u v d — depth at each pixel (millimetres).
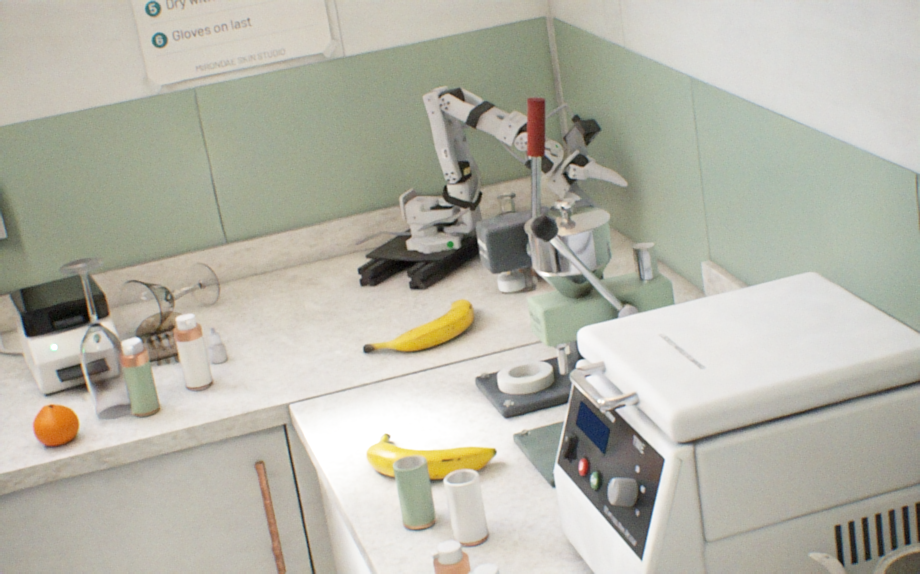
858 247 1998
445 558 1815
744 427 1601
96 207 2818
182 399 2427
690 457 1580
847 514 1643
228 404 2384
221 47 2801
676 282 2579
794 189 2132
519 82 2958
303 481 2421
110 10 2741
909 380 1625
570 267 1958
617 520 1671
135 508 2364
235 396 2408
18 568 2341
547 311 1981
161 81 2789
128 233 2844
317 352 2523
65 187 2795
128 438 2323
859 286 2019
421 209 2782
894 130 1858
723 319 1763
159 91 2798
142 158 2816
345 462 2148
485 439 2151
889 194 1894
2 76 2724
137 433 2335
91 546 2361
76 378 2485
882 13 1825
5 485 2283
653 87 2526
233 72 2822
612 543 1681
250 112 2844
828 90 1989
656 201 2627
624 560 1654
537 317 2001
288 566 2451
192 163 2841
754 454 1597
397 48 2883
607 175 2639
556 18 2910
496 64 2938
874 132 1904
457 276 2751
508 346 2434
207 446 2368
